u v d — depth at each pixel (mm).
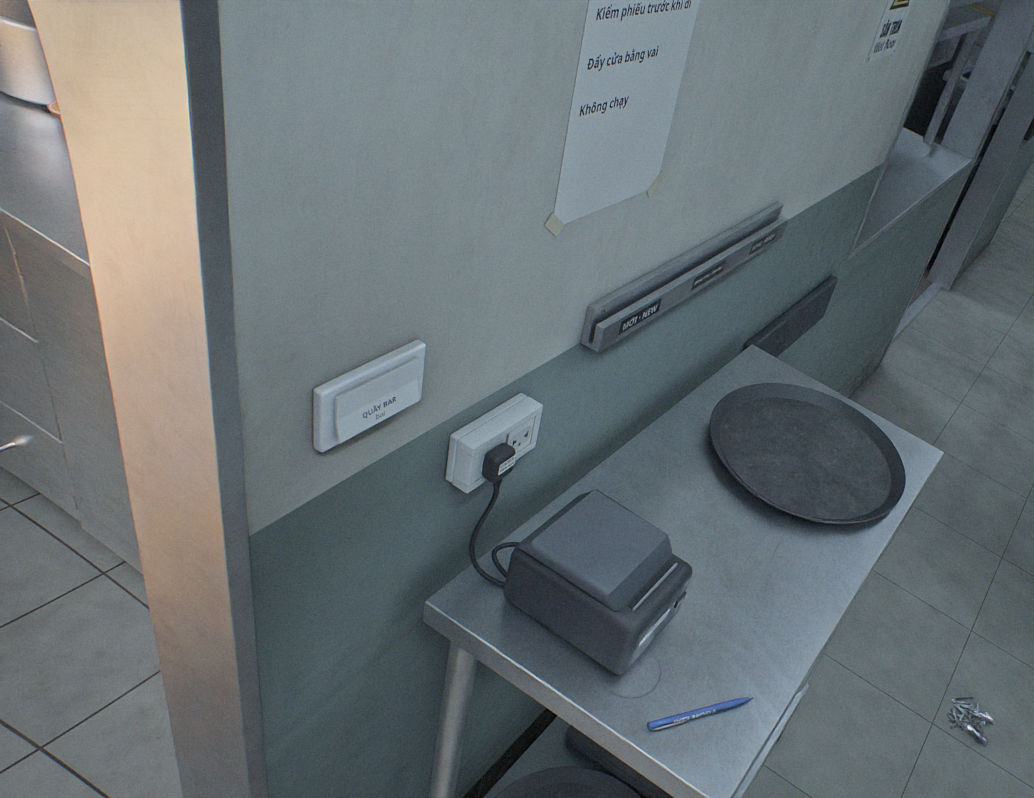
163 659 946
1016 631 2766
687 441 1478
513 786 1686
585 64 878
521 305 998
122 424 756
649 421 1565
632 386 1410
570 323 1121
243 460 739
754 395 1625
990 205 4353
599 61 896
